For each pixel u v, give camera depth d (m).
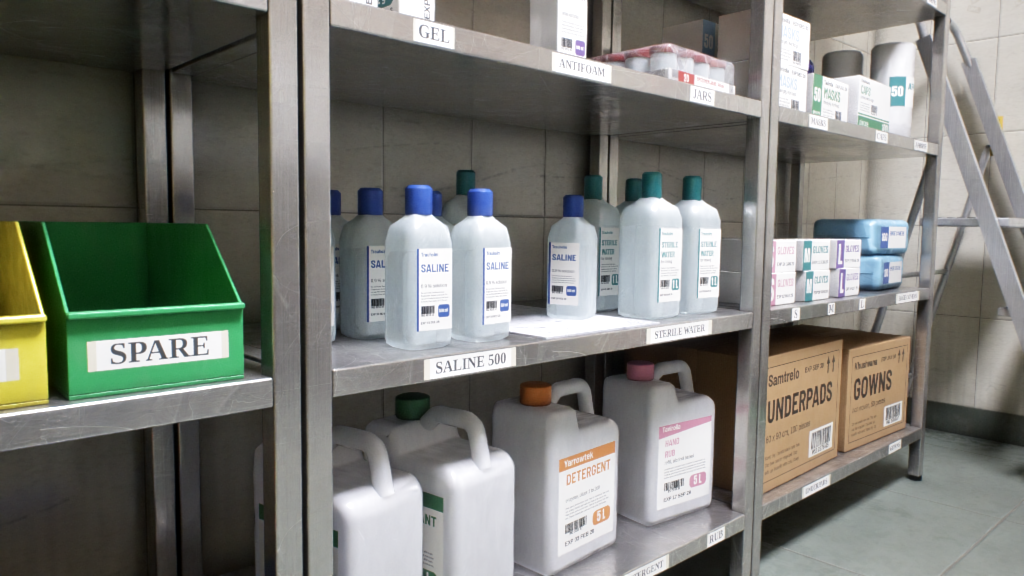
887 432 1.941
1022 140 2.338
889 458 2.237
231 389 0.705
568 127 1.495
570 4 1.066
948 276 2.456
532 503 1.132
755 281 1.358
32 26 0.766
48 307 0.675
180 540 1.057
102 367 0.642
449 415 1.016
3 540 0.947
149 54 0.888
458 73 0.976
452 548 0.955
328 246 0.764
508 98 1.163
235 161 1.116
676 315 1.268
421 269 0.891
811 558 1.550
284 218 0.729
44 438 0.602
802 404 1.600
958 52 2.456
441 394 1.415
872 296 1.730
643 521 1.322
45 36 0.808
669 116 1.330
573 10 1.071
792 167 2.253
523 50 0.929
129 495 1.046
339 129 1.230
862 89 1.689
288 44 0.719
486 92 1.113
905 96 1.895
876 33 2.641
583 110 1.274
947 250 2.508
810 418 1.634
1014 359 2.382
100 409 0.629
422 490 0.980
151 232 0.920
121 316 0.644
